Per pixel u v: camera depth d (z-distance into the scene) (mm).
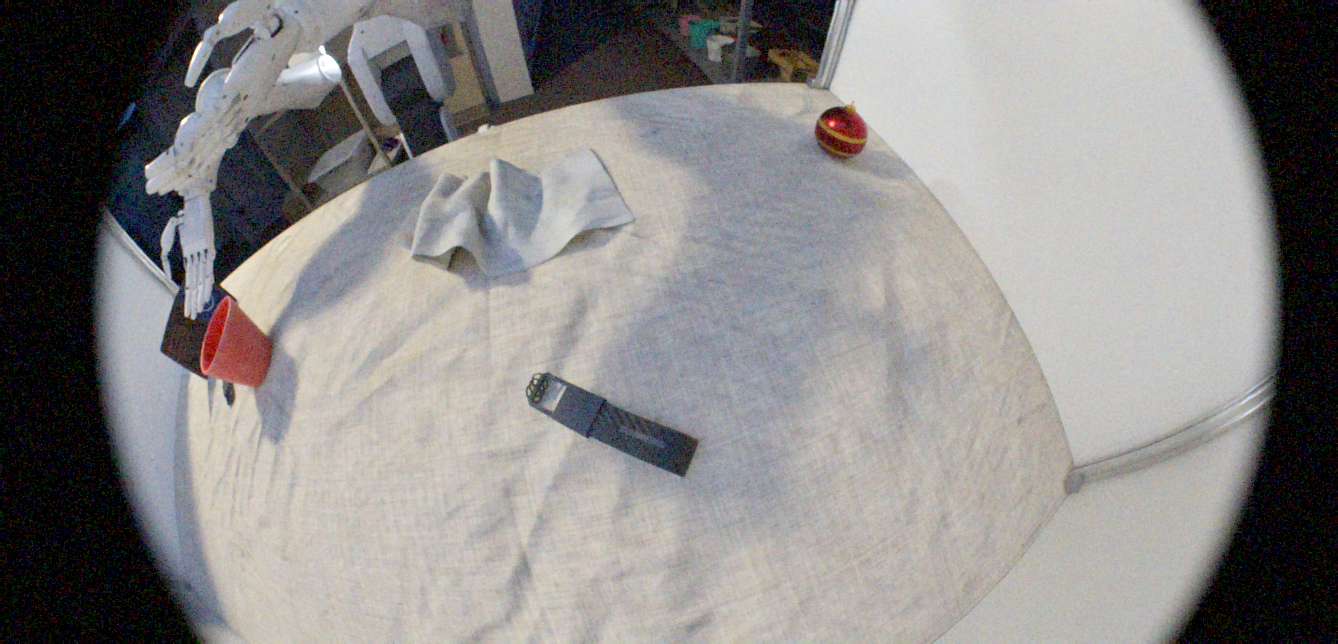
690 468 218
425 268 288
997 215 286
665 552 188
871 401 243
